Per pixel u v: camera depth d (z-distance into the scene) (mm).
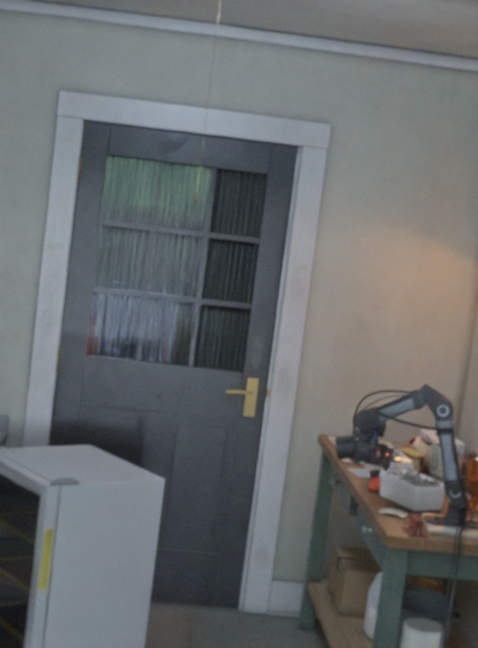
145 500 3778
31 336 4814
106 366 4851
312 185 4808
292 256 4836
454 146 4853
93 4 4586
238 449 4933
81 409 4876
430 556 3501
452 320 4938
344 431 4958
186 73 4737
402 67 4799
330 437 4798
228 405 4908
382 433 3677
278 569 5007
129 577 3787
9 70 4683
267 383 4922
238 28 4702
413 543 3450
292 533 4993
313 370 4918
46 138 4725
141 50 4713
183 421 4914
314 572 4854
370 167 4837
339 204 4845
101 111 4708
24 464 3773
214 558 4981
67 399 4855
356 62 4783
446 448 3568
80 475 3724
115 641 3792
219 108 4763
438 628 3699
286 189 4822
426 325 4932
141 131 4751
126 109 4714
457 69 4817
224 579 4995
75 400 4858
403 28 4269
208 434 4922
